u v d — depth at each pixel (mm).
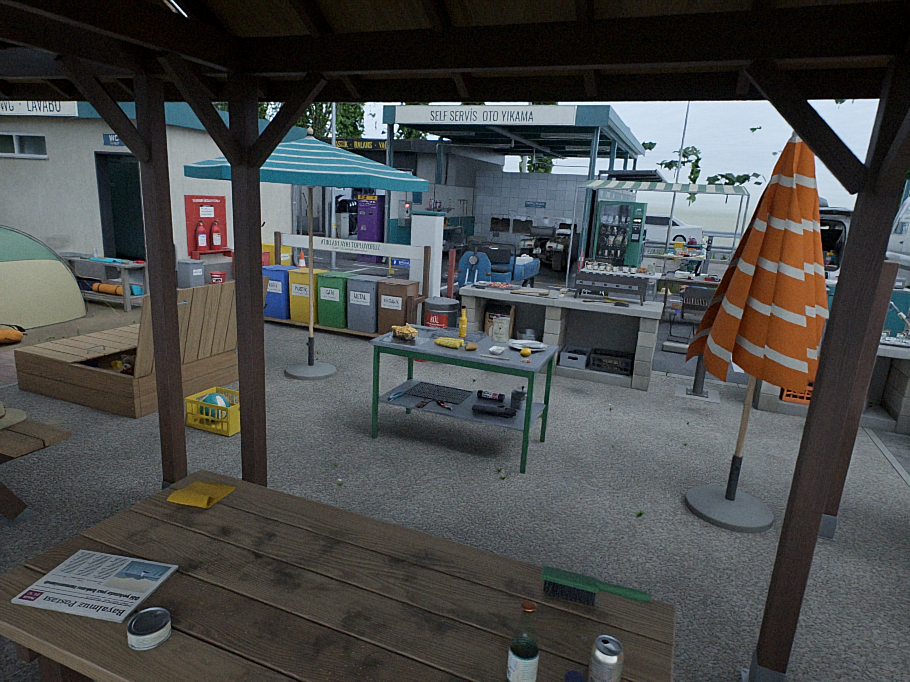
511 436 4353
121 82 2988
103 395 4348
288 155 4538
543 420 4240
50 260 6778
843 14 1665
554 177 17982
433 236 7078
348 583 1507
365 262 14267
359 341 6826
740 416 5077
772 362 2915
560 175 17901
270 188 11316
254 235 2643
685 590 2722
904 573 2967
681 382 5966
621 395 5445
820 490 1930
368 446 4039
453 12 2116
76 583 1436
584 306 5636
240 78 2452
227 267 10535
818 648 2416
